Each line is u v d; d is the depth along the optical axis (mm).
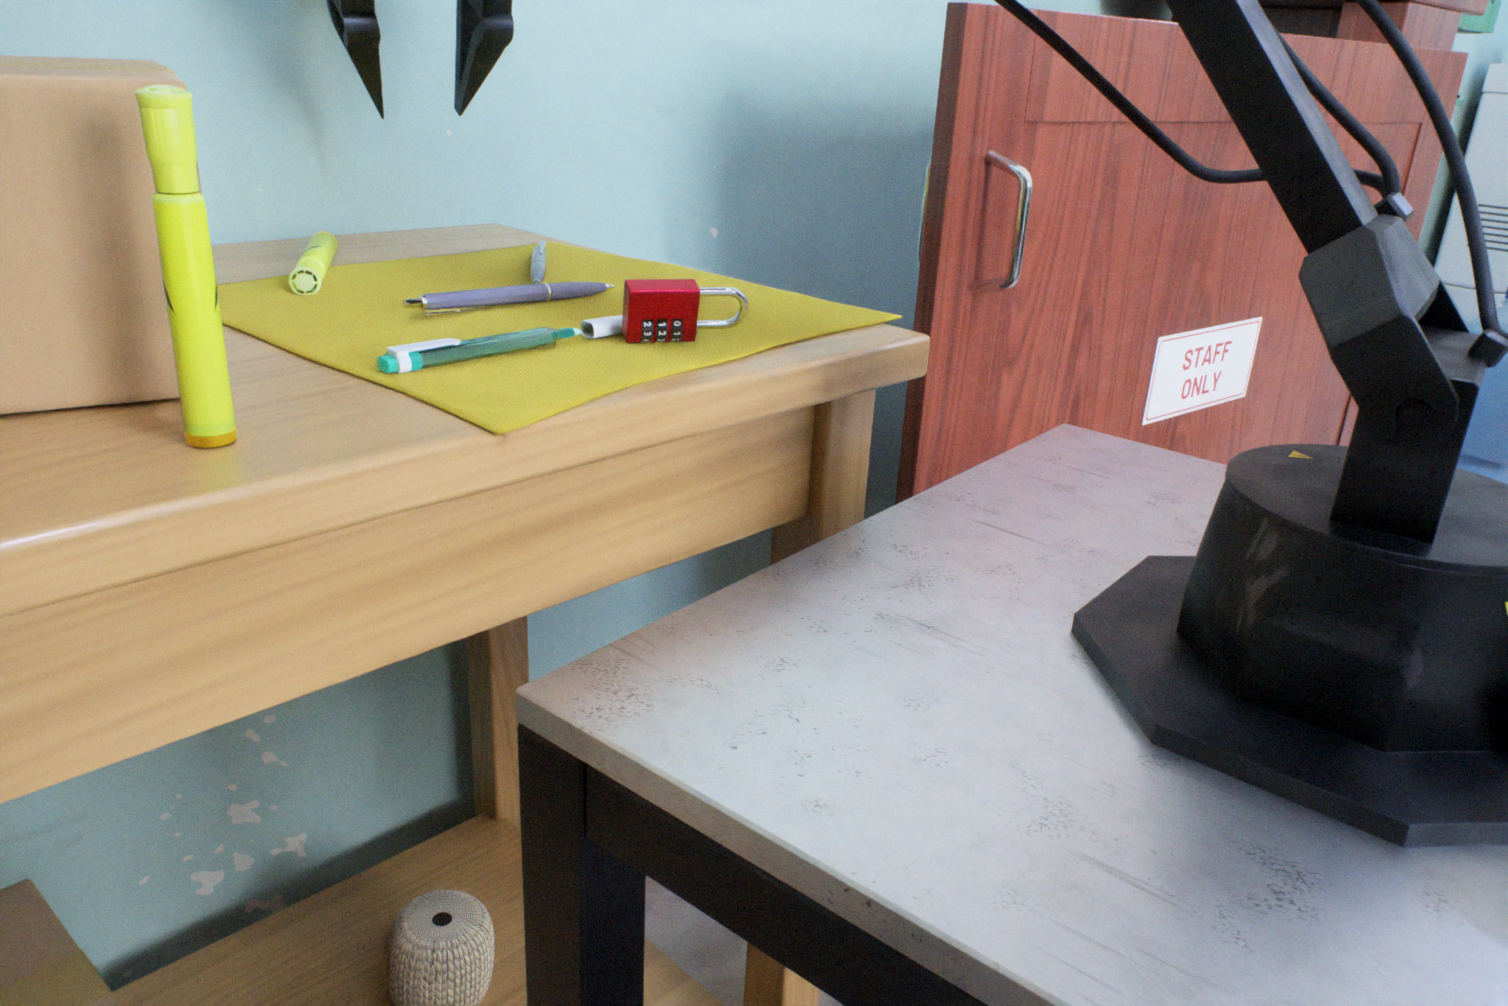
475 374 502
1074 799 379
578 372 513
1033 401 996
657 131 1011
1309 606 402
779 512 625
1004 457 699
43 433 407
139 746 404
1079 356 1019
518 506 494
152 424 422
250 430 422
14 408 419
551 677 433
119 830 849
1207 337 1153
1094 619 483
